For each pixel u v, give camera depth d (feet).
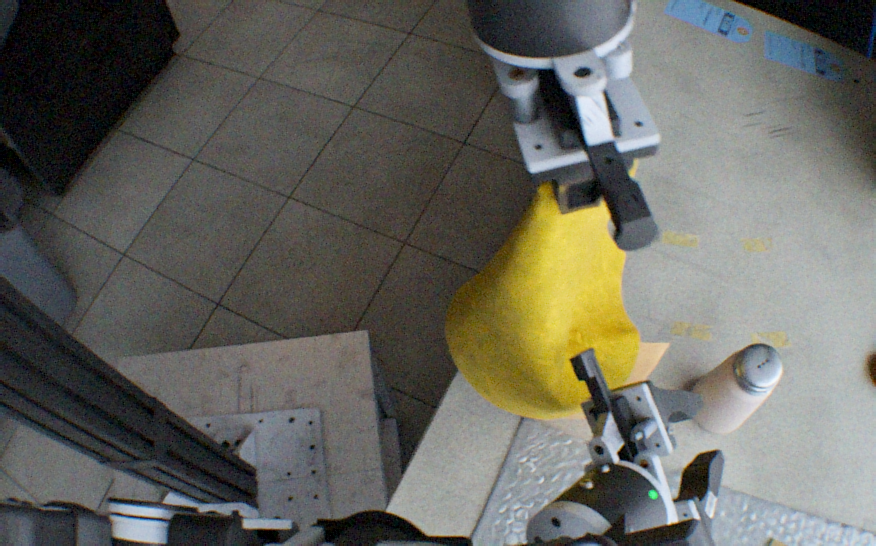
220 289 5.020
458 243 5.154
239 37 6.435
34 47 4.477
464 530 1.692
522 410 1.548
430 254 5.114
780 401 1.822
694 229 2.119
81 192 5.553
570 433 1.813
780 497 1.680
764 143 2.292
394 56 6.172
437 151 5.590
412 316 4.870
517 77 0.699
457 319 1.504
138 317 4.918
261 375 3.048
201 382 3.033
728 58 2.512
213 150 5.700
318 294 4.977
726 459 1.749
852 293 1.982
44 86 4.761
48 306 4.647
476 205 5.317
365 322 4.857
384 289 4.982
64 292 4.785
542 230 1.018
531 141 0.721
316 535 1.085
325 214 5.321
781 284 2.010
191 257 5.169
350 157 5.591
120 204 5.461
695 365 1.893
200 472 2.201
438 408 1.863
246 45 6.365
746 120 2.347
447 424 1.839
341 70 6.108
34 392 1.213
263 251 5.173
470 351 1.480
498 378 1.424
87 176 5.642
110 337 4.837
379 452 2.862
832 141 2.298
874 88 2.447
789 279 2.018
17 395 1.224
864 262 2.037
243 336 4.824
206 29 6.543
